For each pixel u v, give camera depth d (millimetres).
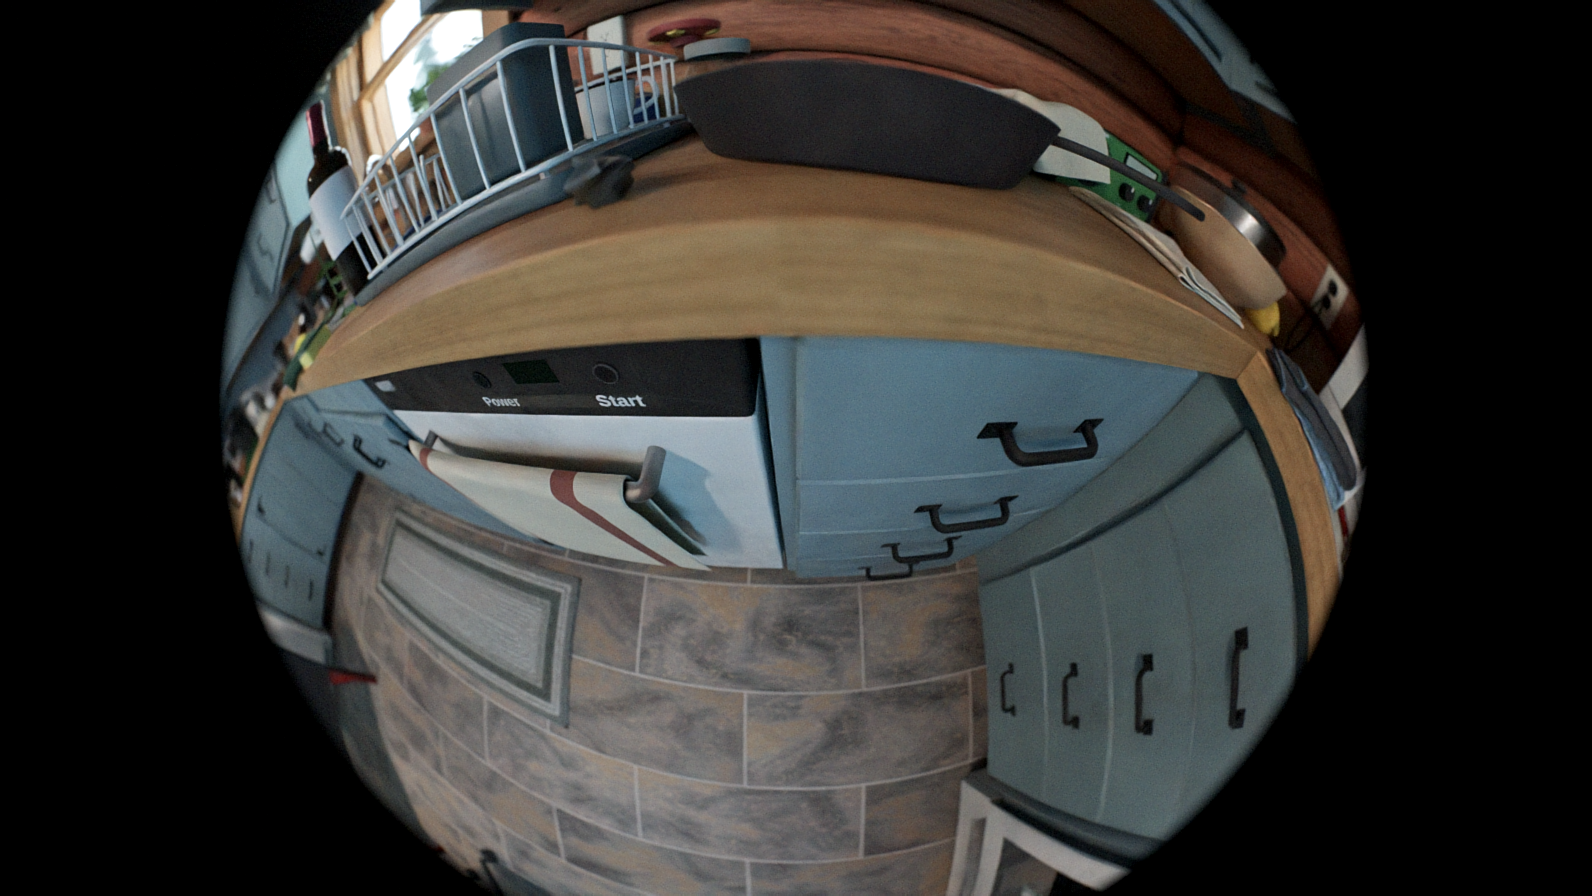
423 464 239
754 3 284
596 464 308
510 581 726
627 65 361
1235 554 90
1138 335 103
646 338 116
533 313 101
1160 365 152
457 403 219
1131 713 134
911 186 114
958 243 85
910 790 410
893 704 593
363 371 110
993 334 112
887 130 98
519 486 240
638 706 568
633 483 250
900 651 687
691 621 742
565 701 524
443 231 116
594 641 670
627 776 412
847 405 188
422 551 693
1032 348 152
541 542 675
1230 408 136
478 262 93
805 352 155
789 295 103
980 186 125
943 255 88
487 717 392
